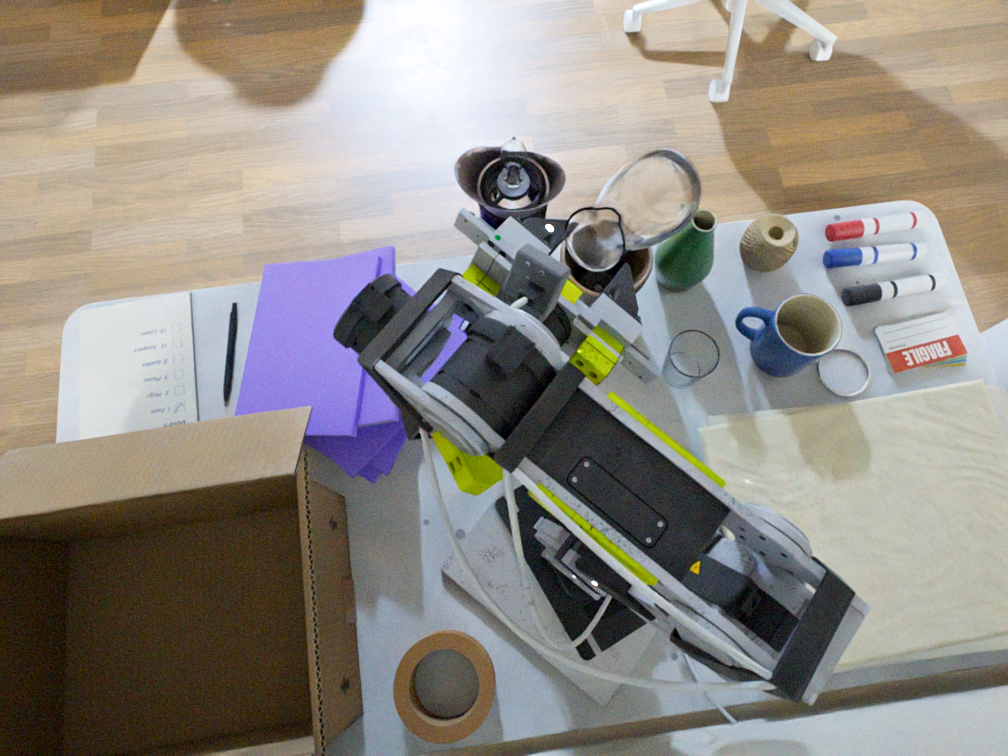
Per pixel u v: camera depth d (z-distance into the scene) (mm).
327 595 681
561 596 779
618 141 1854
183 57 1939
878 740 623
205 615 788
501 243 516
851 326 899
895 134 1860
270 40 1957
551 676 772
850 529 785
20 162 1835
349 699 707
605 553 352
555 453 375
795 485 800
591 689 759
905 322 901
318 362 814
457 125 1870
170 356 879
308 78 1917
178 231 1773
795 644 353
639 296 912
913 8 1989
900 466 807
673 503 375
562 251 823
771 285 917
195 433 722
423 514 826
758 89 1905
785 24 1972
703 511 375
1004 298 1714
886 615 757
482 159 611
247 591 796
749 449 813
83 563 805
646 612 519
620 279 558
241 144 1852
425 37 1959
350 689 717
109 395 863
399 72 1923
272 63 1933
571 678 763
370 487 836
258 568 803
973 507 793
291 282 863
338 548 754
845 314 904
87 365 875
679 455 379
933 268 924
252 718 755
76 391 873
